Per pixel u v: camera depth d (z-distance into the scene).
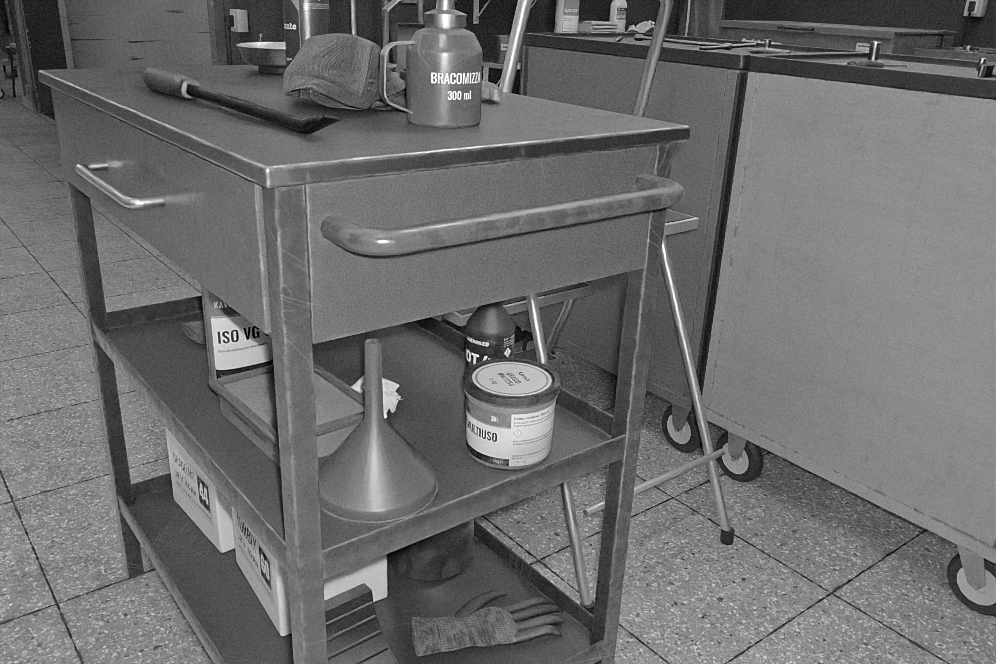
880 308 1.560
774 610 1.589
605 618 1.209
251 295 0.773
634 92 1.922
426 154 0.758
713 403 1.924
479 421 1.050
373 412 0.964
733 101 1.720
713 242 1.832
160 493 1.584
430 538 1.341
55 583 1.589
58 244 3.553
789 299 1.710
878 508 1.921
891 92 1.463
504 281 0.880
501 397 1.019
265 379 1.184
